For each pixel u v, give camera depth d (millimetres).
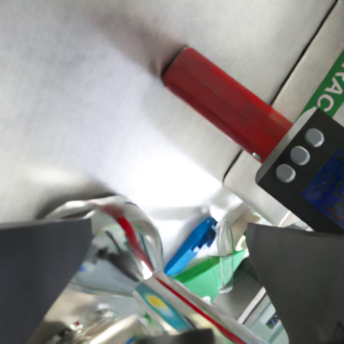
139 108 154
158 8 127
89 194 164
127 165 173
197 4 141
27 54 101
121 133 155
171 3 131
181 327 156
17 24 94
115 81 133
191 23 146
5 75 100
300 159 126
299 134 129
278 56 229
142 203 209
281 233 96
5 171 120
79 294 220
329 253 73
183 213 270
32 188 134
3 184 123
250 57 201
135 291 164
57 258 78
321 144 128
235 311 2099
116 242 157
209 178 267
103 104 136
